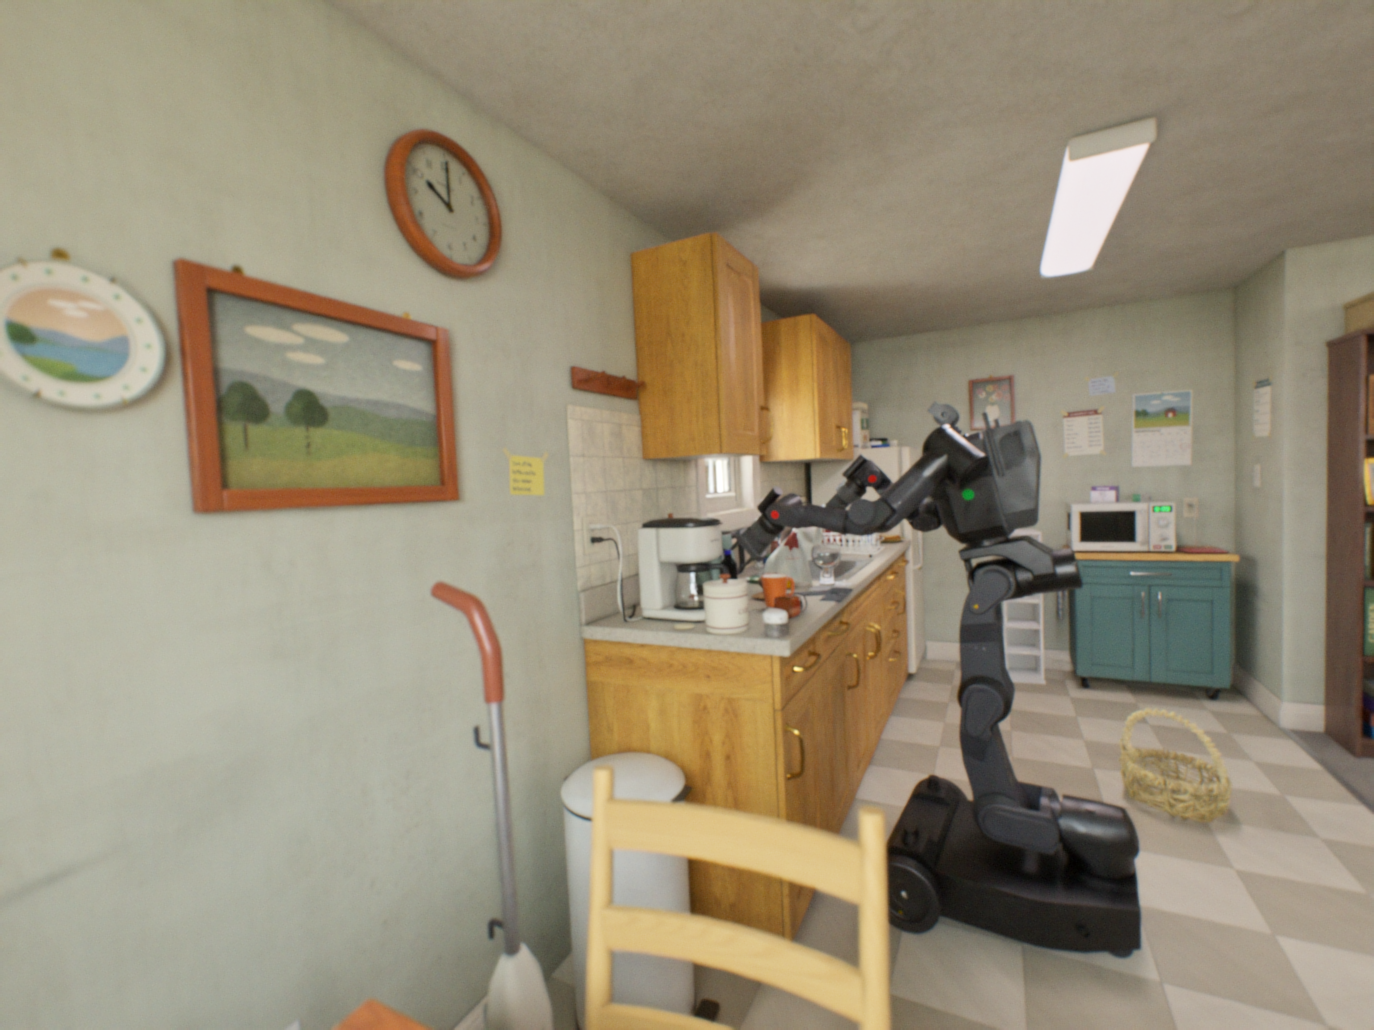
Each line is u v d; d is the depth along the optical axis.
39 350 0.779
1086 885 1.648
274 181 1.049
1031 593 1.727
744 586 1.613
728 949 0.770
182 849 0.914
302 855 1.070
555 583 1.694
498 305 1.519
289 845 1.051
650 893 1.371
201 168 0.953
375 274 1.218
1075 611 3.486
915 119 1.613
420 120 1.321
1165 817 2.232
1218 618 3.180
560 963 1.683
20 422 0.771
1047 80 1.477
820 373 3.069
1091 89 1.521
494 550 1.491
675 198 1.993
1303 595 2.850
